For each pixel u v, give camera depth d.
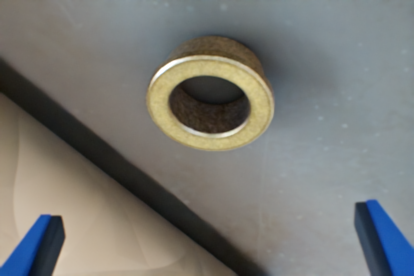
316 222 0.211
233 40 0.160
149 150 0.194
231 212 0.212
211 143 0.170
